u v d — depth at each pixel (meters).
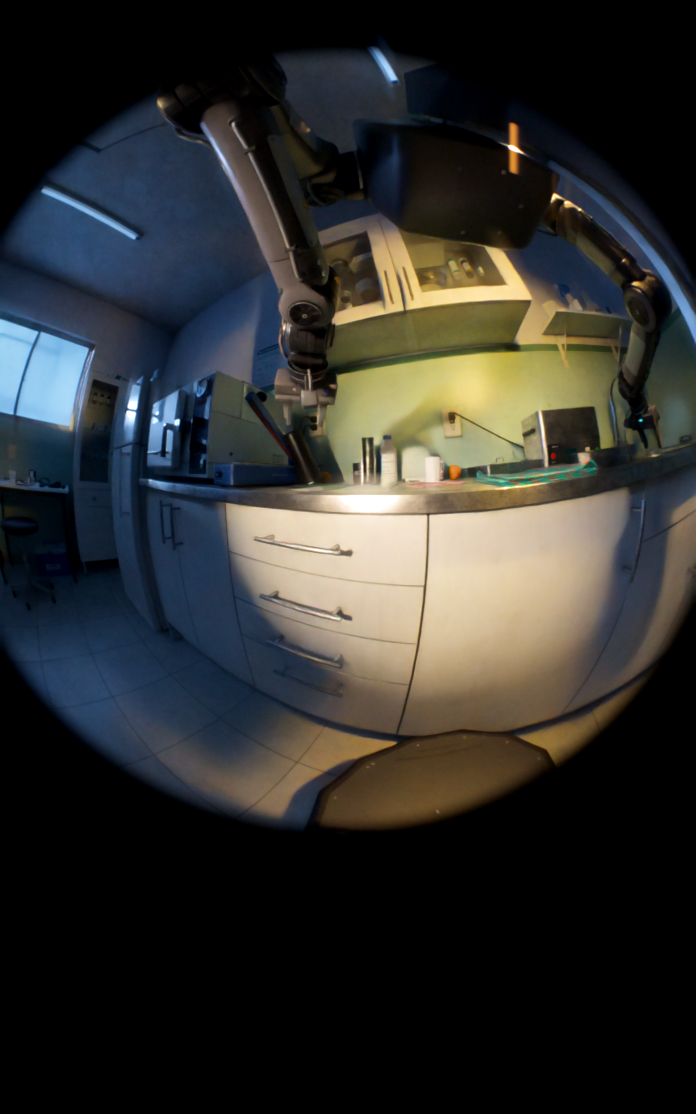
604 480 0.186
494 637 0.247
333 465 1.070
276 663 0.420
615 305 0.431
